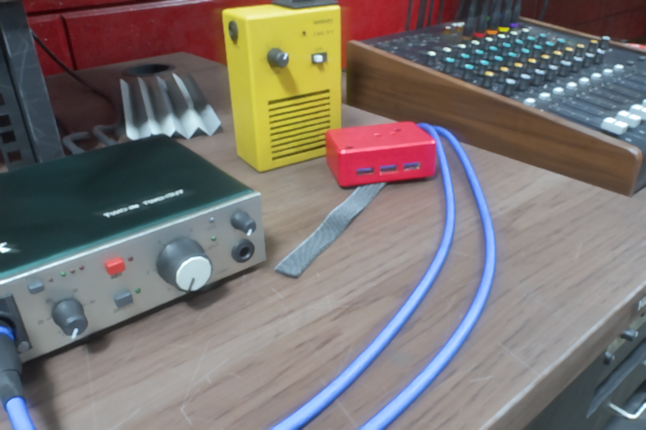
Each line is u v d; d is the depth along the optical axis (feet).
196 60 2.594
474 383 0.774
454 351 0.813
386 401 0.750
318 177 1.398
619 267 1.014
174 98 2.017
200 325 0.901
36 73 1.303
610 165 1.603
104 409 0.751
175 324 0.905
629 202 1.235
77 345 0.866
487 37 2.476
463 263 1.039
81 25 2.493
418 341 0.853
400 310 0.893
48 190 0.992
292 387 0.777
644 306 1.014
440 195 1.291
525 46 2.355
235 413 0.739
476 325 0.883
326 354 0.833
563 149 1.701
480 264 1.035
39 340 0.812
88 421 0.734
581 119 1.744
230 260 0.982
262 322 0.903
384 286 0.982
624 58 2.319
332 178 1.390
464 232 1.139
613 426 3.114
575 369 0.873
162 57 2.670
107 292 0.853
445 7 4.045
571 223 1.160
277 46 1.305
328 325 0.892
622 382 2.489
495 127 1.867
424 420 0.720
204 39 2.905
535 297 0.942
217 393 0.771
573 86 1.969
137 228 0.866
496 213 1.207
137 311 0.900
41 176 1.048
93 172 1.058
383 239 1.123
